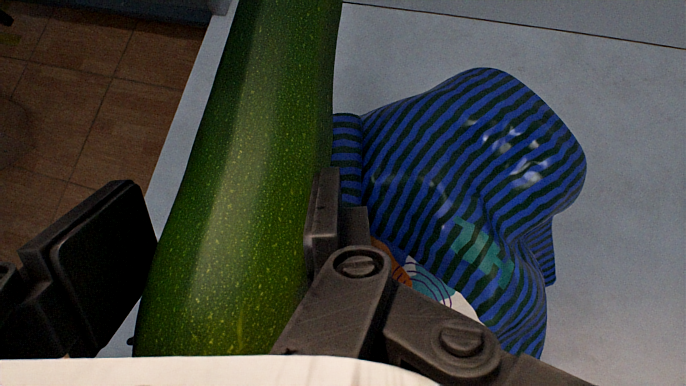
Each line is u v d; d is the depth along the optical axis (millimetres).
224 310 96
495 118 233
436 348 58
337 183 99
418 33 426
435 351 58
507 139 235
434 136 234
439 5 416
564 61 395
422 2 419
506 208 235
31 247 79
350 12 445
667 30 366
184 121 440
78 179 1285
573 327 335
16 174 1327
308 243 79
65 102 1372
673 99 371
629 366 322
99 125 1326
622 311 333
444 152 228
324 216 83
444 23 425
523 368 57
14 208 1294
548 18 393
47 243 80
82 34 1440
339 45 436
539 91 391
